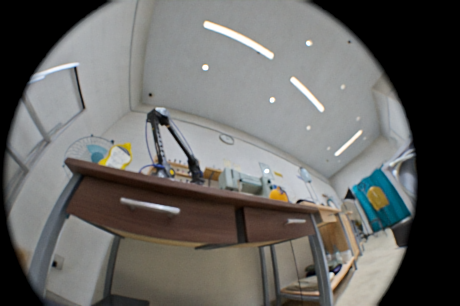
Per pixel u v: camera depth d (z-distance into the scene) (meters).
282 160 2.256
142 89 1.520
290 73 1.232
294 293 0.509
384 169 0.330
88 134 0.777
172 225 0.265
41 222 0.326
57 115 0.365
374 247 0.717
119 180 0.261
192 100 1.797
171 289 0.528
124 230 0.213
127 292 0.419
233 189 0.628
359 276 0.406
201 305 0.513
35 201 0.296
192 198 0.335
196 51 1.111
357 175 2.389
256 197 0.367
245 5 0.495
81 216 0.179
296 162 2.654
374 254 0.547
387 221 1.073
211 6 0.543
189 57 1.183
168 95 1.685
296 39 0.744
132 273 0.501
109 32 0.346
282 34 0.747
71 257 0.362
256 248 0.890
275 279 0.689
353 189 2.384
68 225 0.449
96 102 0.718
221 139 1.712
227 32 0.851
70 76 0.316
